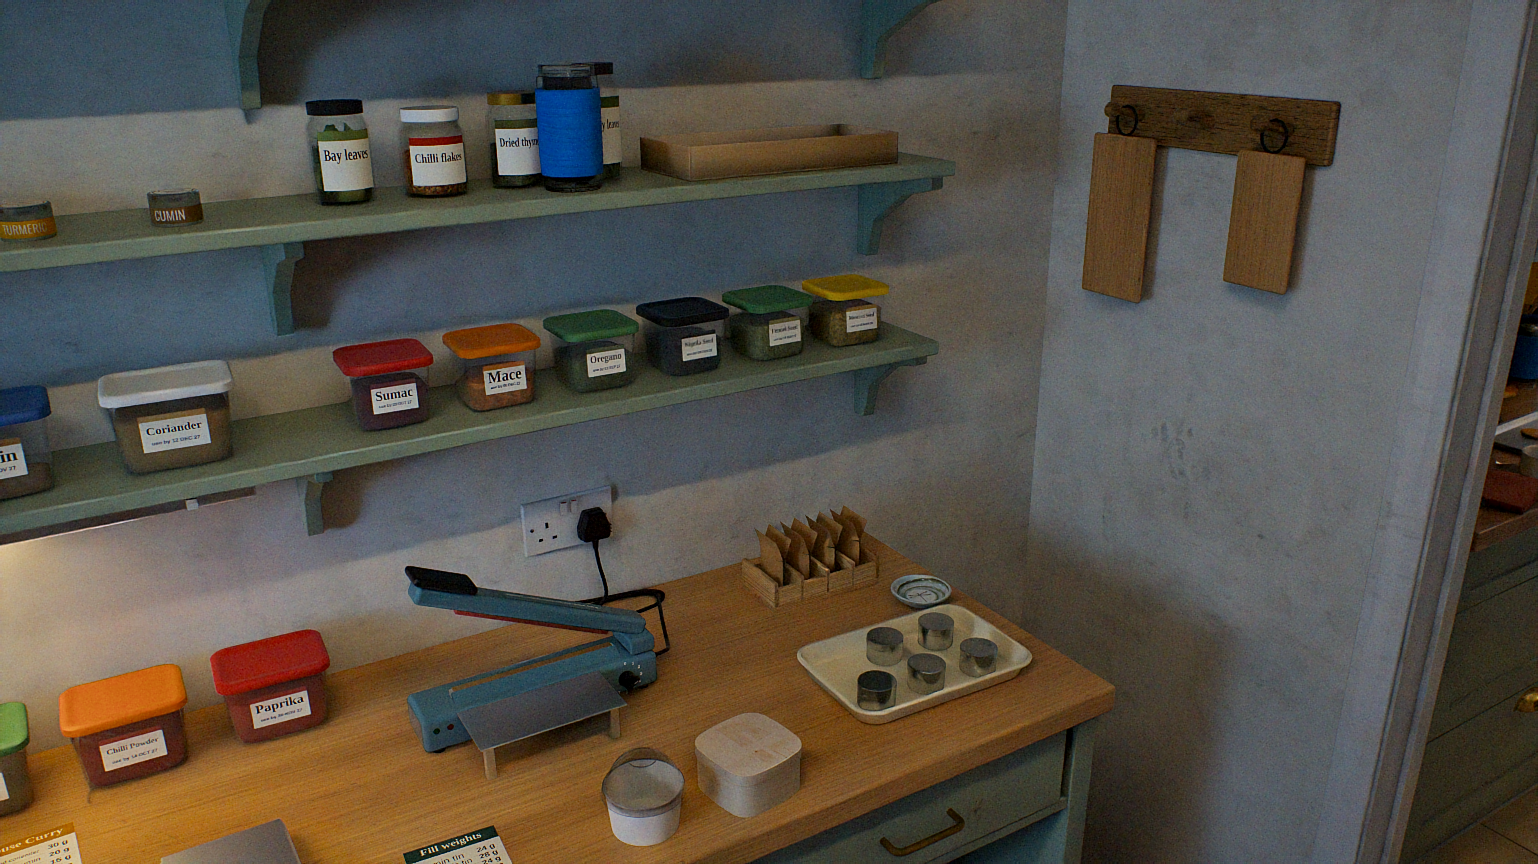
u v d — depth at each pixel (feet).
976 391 7.155
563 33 5.195
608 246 5.610
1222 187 5.983
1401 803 5.956
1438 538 5.402
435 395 5.227
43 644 4.807
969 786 5.103
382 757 4.873
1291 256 5.546
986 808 5.212
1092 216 6.549
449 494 5.558
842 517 6.260
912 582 6.225
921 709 5.157
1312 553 5.919
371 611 5.525
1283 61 5.554
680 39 5.490
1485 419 5.233
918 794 4.940
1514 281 5.015
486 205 4.514
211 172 4.624
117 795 4.633
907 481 7.076
